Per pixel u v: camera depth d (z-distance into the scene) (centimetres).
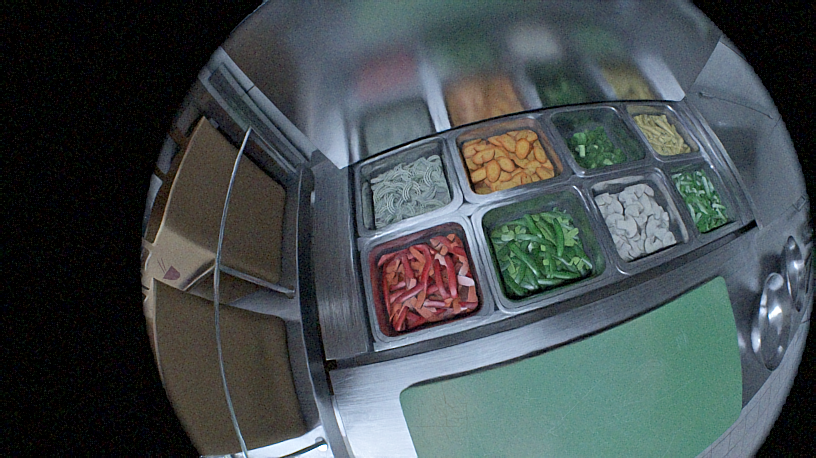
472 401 28.6
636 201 39.8
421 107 34.5
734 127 35.9
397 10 17.5
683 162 38.2
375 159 43.9
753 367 24.4
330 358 32.9
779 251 28.6
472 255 37.0
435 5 18.2
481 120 43.8
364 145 38.4
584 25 23.0
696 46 21.6
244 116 24.8
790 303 21.7
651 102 43.1
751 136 35.0
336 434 30.0
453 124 40.5
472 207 39.4
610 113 44.2
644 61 29.4
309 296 36.6
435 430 27.9
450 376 31.0
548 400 27.7
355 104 29.4
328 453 27.0
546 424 26.9
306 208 41.1
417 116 36.2
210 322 18.1
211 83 13.9
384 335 35.1
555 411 27.3
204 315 17.3
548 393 28.0
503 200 38.9
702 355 26.3
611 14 20.2
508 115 44.0
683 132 42.2
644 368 27.3
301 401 29.4
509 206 38.9
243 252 26.8
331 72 22.5
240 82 20.6
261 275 30.7
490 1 18.9
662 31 21.1
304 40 16.0
